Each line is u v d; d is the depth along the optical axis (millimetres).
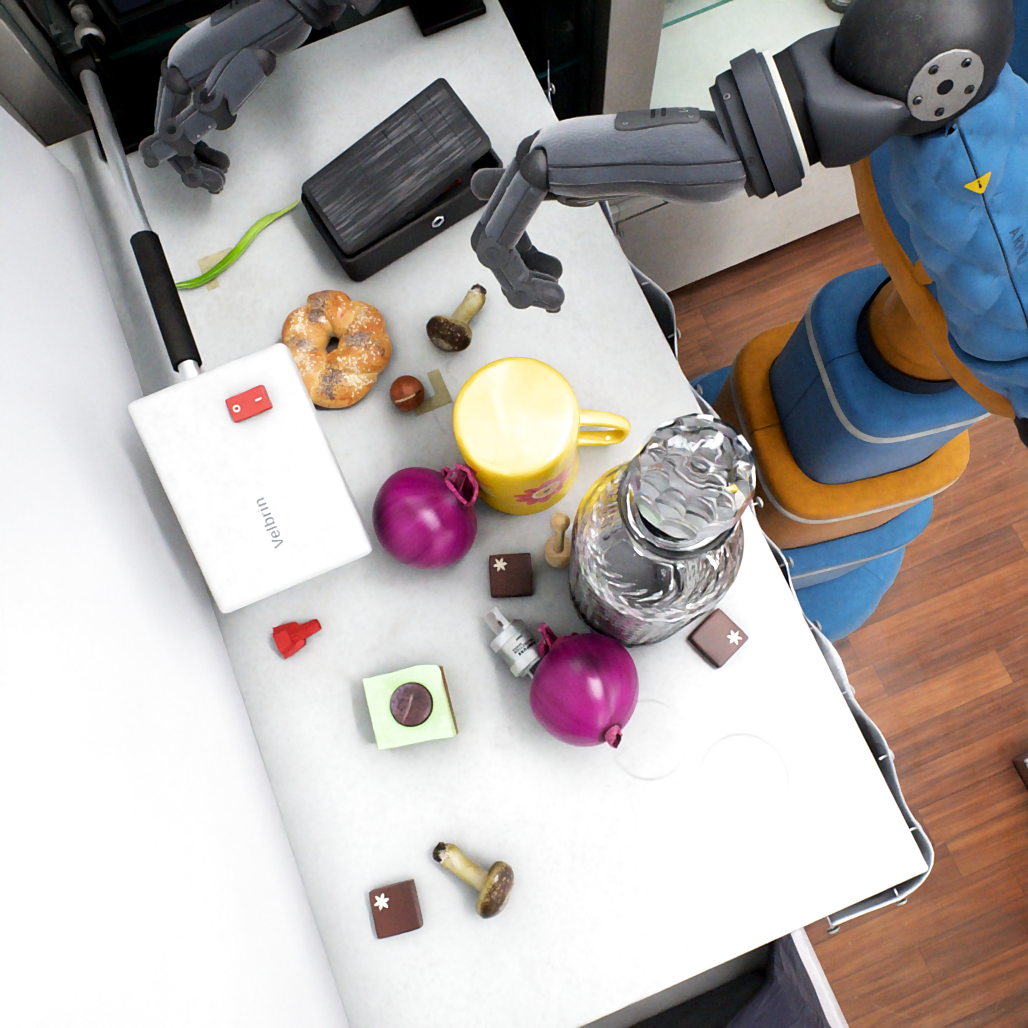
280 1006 489
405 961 569
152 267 600
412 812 590
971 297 457
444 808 589
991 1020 1491
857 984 1514
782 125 371
